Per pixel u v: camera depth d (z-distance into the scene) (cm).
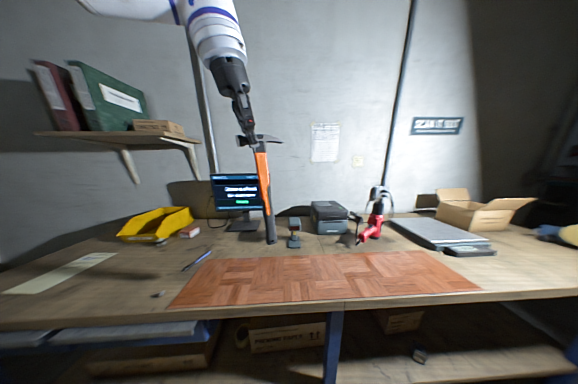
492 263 57.5
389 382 65.4
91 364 65.5
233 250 68.3
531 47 89.3
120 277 52.7
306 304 42.2
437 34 84.9
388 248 68.4
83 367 71.5
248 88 29.8
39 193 98.0
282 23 79.8
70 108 63.2
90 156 93.3
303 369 69.8
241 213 109.9
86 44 77.9
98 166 95.2
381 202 71.6
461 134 102.0
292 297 43.7
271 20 79.2
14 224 103.0
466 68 90.7
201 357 68.2
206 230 89.4
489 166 109.9
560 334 101.3
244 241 76.1
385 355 74.5
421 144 102.5
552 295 46.9
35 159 92.1
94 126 64.1
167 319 41.0
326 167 103.5
